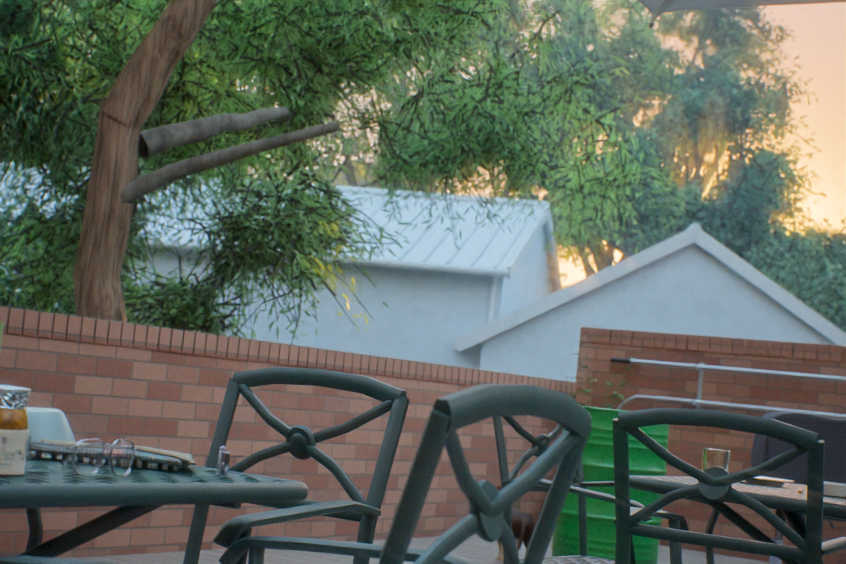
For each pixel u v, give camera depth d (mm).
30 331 6127
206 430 7113
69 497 1895
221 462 2324
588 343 10450
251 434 7406
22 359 6108
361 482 8253
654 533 3224
